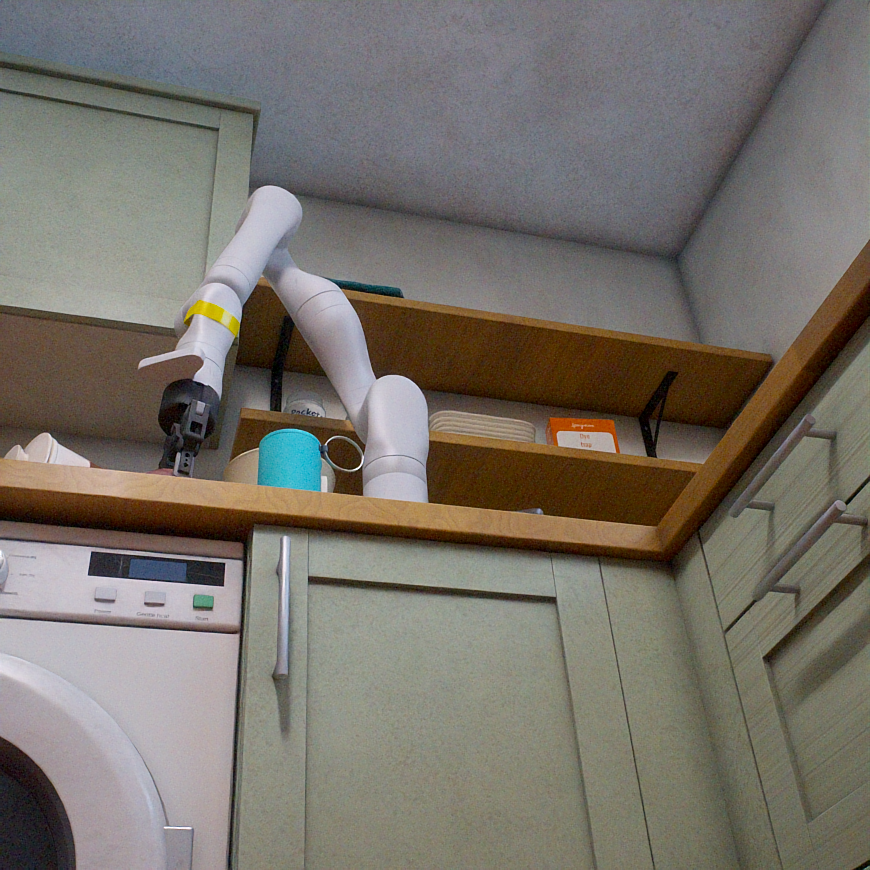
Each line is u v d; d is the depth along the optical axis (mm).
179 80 2373
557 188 2670
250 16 2271
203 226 2039
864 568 1078
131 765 1090
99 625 1216
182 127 2197
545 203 2703
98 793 1063
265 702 1179
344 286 2175
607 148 2589
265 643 1222
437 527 1361
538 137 2551
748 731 1231
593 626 1355
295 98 2427
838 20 2285
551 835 1183
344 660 1244
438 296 2545
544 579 1379
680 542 1419
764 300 2435
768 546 1232
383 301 2150
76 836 1037
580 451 2046
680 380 2385
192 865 1088
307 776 1150
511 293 2621
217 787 1142
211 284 1592
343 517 1332
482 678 1278
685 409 2463
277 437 1436
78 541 1269
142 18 2257
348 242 2576
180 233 2011
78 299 1839
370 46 2342
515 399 2396
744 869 1202
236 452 1952
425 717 1228
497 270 2659
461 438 1986
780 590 1158
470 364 2299
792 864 1119
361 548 1334
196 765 1150
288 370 2275
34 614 1200
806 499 1172
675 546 1426
